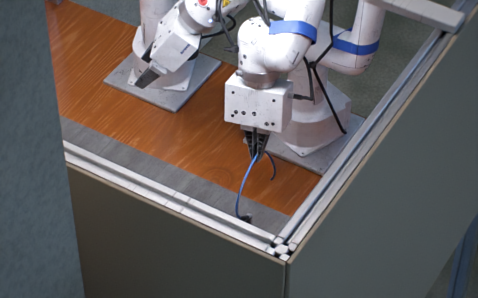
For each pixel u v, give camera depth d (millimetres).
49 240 1396
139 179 1527
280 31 2115
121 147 2504
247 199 2401
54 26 2787
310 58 2340
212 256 1495
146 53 2423
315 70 2347
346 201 1537
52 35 2764
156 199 1503
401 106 1624
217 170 2459
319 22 2149
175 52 2295
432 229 2060
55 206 1379
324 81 2409
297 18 2108
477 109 2025
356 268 1706
